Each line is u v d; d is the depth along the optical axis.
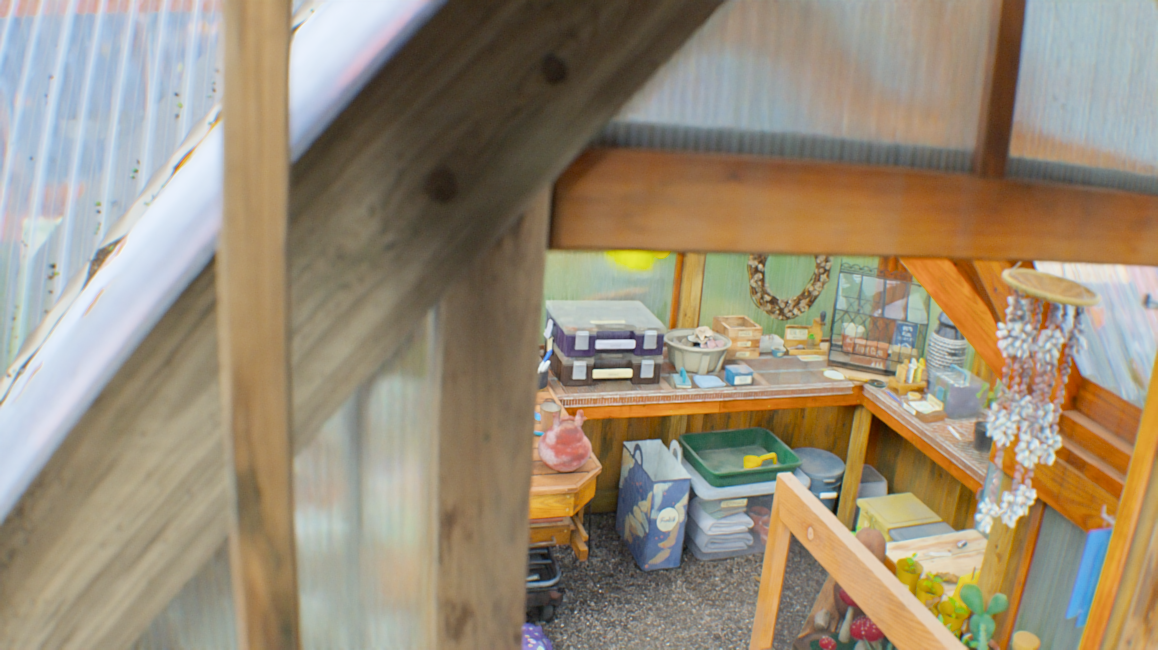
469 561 0.792
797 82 0.795
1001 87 0.849
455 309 0.726
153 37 1.906
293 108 0.715
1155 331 1.708
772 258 4.575
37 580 0.677
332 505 0.773
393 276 0.703
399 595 0.816
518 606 0.820
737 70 0.775
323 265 0.685
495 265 0.726
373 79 0.658
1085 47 0.883
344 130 0.662
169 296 0.629
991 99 0.849
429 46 0.664
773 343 4.486
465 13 0.665
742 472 4.202
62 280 1.620
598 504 4.636
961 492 4.262
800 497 2.156
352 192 0.676
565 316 4.133
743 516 4.439
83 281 1.644
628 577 4.158
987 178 0.873
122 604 0.706
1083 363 2.105
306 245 0.676
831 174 0.817
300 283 0.683
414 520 0.800
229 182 0.455
